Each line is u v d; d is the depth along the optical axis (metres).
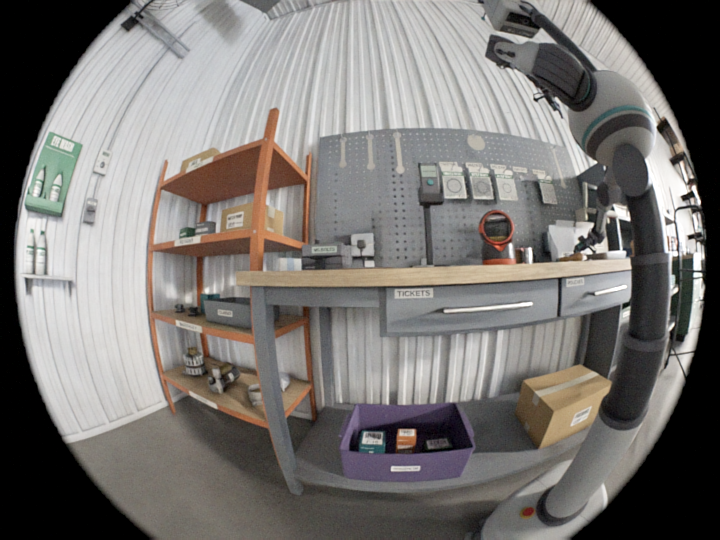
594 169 0.677
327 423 0.838
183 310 0.932
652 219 0.094
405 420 0.739
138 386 0.652
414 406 0.741
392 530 0.308
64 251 0.273
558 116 0.915
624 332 0.161
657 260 0.086
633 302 0.144
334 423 0.841
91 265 0.477
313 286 0.468
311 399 1.076
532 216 0.913
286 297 0.521
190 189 0.992
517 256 0.617
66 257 0.290
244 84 1.389
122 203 0.677
